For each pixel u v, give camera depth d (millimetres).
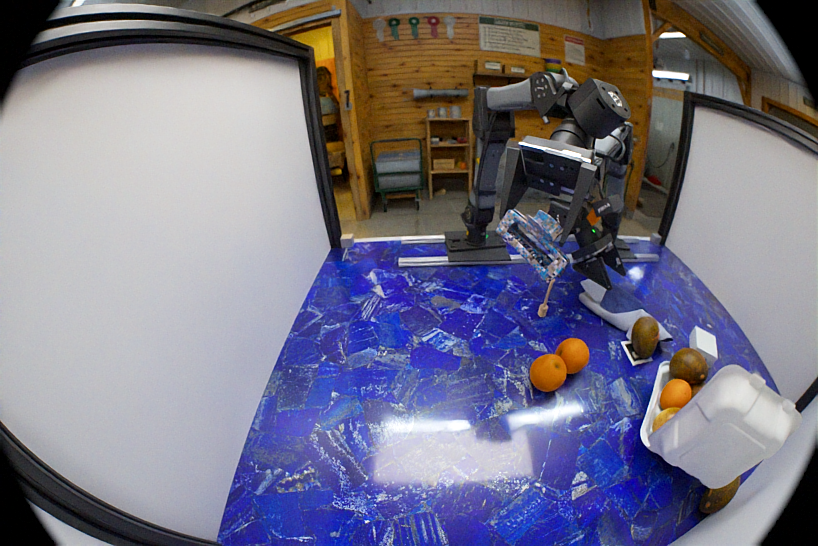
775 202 224
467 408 438
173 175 263
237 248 429
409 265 808
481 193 683
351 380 503
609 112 230
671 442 201
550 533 232
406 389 481
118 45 96
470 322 610
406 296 702
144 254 225
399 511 298
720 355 370
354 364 535
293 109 600
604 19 2084
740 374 124
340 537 260
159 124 216
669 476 226
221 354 368
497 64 2780
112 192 166
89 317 139
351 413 443
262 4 1675
